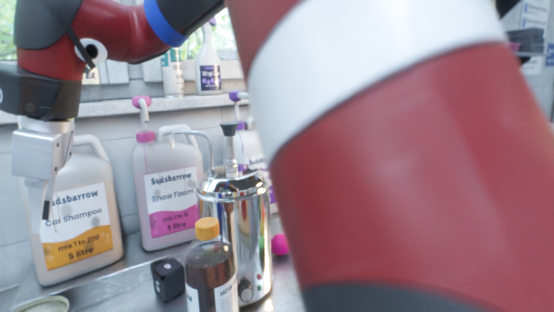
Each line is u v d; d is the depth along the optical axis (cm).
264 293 67.9
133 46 50.4
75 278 69.6
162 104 86.8
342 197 8.4
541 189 7.3
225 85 115.7
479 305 6.8
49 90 42.6
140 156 74.7
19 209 75.0
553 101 266.7
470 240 7.0
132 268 73.0
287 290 70.9
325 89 8.7
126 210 88.6
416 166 7.6
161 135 80.5
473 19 8.4
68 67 43.4
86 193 68.4
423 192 7.4
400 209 7.6
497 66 8.2
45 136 43.2
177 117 92.5
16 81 39.4
